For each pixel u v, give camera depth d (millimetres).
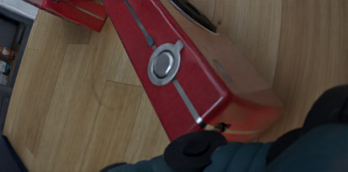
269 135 81
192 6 120
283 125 78
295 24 95
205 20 110
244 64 94
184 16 97
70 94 224
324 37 78
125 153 144
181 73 71
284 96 85
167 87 72
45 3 200
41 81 285
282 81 90
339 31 72
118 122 162
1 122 394
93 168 158
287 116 79
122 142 150
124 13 105
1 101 411
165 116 68
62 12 205
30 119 271
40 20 370
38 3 209
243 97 59
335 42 72
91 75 210
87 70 218
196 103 62
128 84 170
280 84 90
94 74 207
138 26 95
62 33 289
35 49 341
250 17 118
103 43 215
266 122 71
